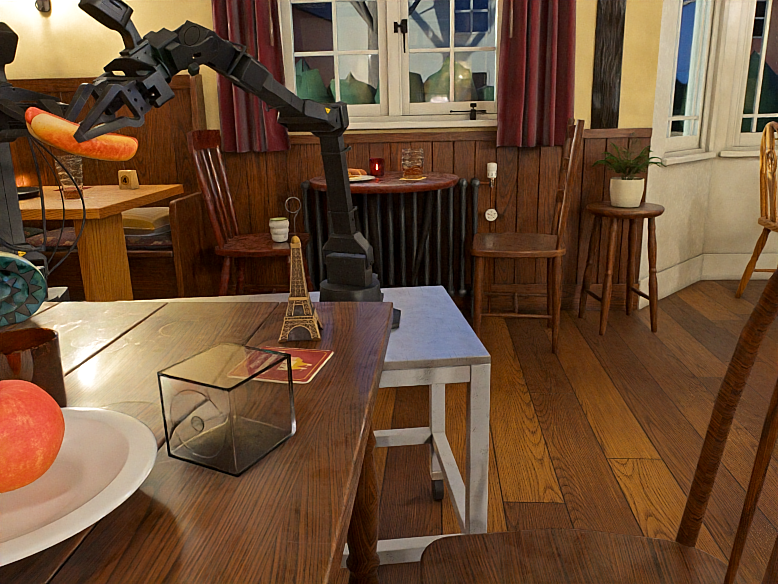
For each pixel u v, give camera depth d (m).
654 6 2.872
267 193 3.231
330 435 0.556
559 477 1.787
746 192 3.640
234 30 2.912
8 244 1.090
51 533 0.384
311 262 3.219
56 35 3.091
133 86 0.733
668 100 3.081
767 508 1.629
